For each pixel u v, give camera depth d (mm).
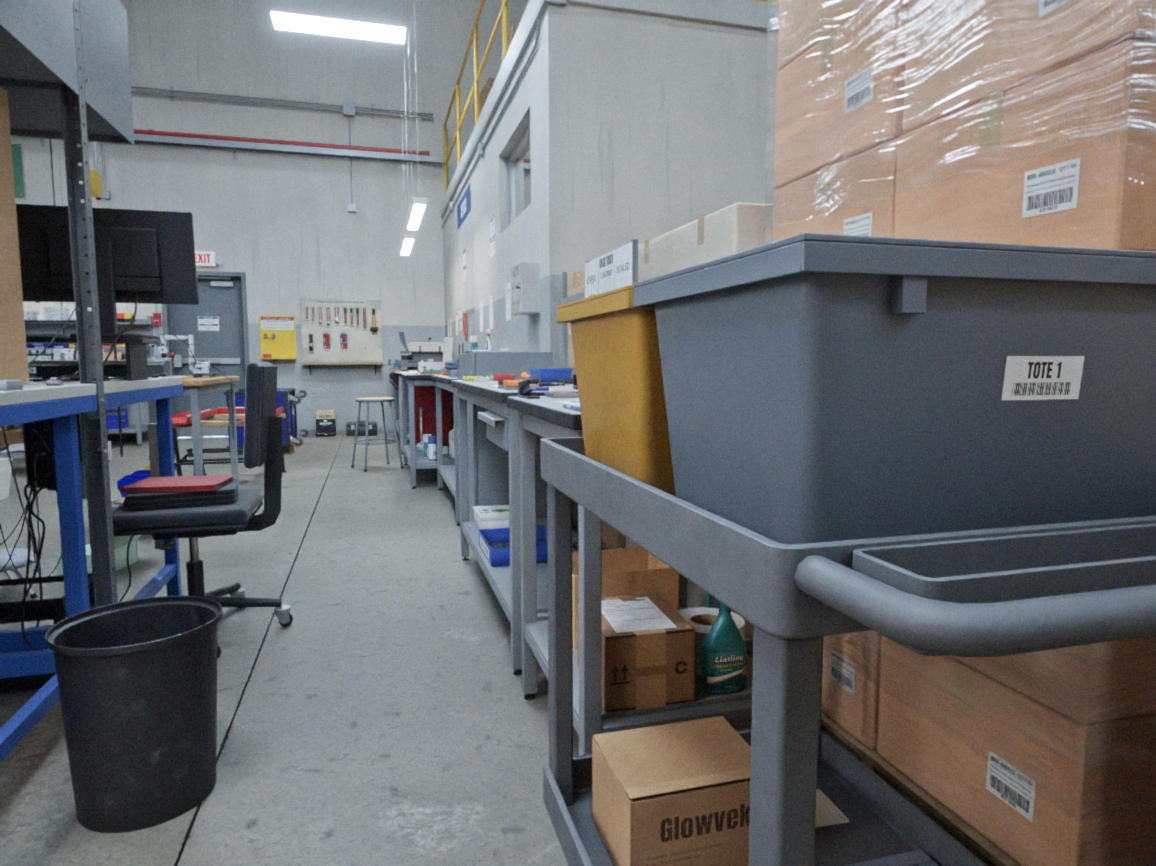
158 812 1593
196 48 9181
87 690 1520
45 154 8844
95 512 2168
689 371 839
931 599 463
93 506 2155
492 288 6219
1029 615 445
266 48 9398
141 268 2453
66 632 1654
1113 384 702
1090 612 456
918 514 666
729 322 732
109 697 1523
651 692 1618
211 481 2620
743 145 4487
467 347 7963
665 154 4354
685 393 857
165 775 1593
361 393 10116
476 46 7035
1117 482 727
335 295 9904
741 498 752
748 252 652
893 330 622
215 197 9394
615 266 2822
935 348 638
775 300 645
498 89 5497
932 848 1234
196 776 1656
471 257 7444
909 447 649
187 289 2533
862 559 558
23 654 2023
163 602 1826
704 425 817
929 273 603
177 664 1587
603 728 1556
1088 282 652
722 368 758
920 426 649
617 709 1609
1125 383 706
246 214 9512
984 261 617
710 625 1826
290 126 9559
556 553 1337
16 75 1944
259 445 2536
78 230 2090
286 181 9607
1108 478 723
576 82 4167
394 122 9908
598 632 1528
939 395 648
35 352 8811
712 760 1252
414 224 6988
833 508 639
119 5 2383
